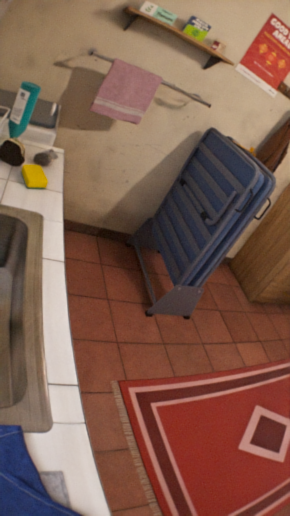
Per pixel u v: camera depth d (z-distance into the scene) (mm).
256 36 1398
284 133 1829
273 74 1617
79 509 267
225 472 1140
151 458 1071
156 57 1393
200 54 1436
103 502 294
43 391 397
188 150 1888
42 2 957
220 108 1727
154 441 1153
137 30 1246
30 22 1020
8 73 1181
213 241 1538
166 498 920
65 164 1696
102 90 1285
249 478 1147
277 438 1447
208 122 1779
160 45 1344
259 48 1462
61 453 332
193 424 1322
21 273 608
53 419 372
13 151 793
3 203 679
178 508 892
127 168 1853
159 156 1861
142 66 1412
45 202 777
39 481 267
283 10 1271
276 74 1620
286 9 1266
